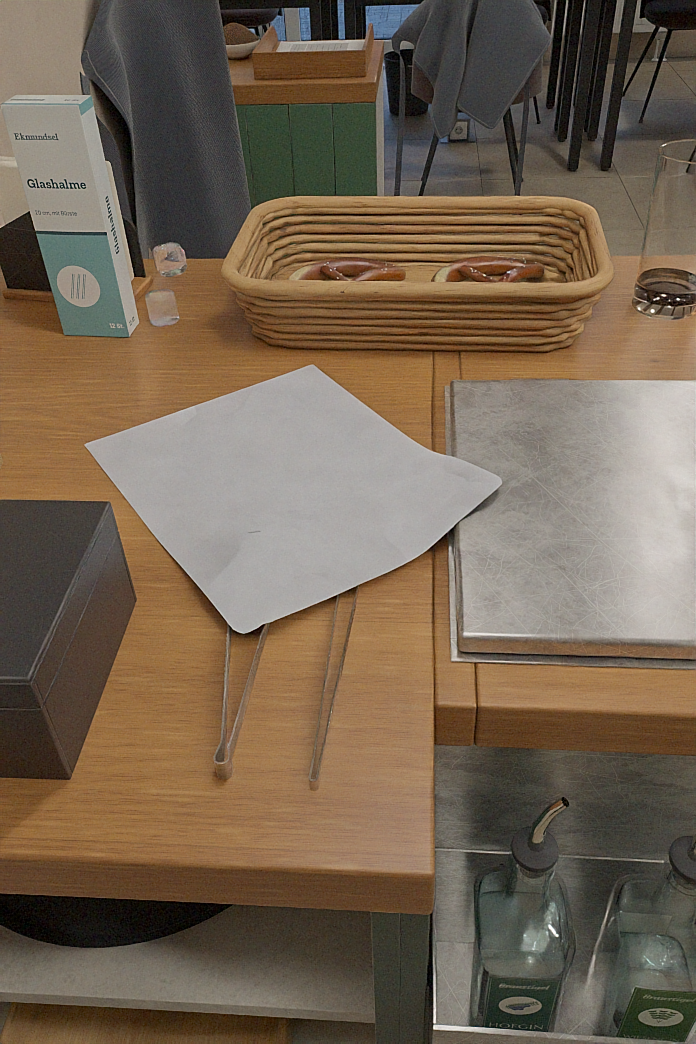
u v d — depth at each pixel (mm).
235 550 601
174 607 577
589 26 3553
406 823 450
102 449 721
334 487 669
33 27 1136
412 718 501
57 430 748
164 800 466
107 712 512
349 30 3622
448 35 3023
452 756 563
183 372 817
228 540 610
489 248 949
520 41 2982
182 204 1612
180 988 681
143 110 1494
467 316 791
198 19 1473
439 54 3085
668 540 582
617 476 638
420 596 577
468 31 3050
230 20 4604
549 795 582
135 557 617
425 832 446
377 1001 619
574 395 726
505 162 4050
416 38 3096
